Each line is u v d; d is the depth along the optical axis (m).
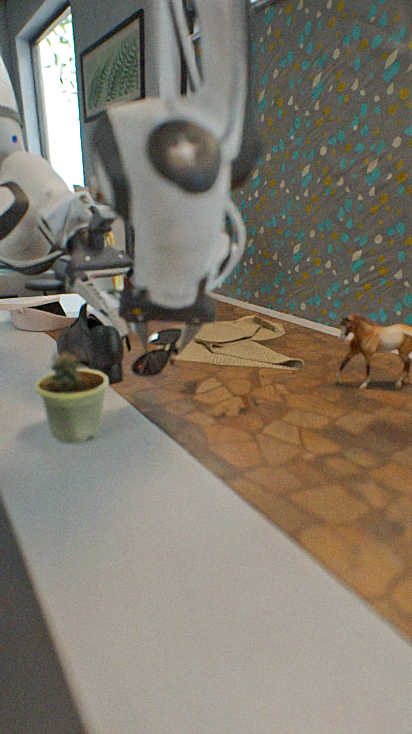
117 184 0.386
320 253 1.269
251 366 0.905
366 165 1.101
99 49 2.959
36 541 0.416
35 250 0.751
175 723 0.275
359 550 0.418
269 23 1.274
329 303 1.275
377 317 1.152
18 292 4.013
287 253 1.376
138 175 0.351
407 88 0.987
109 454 0.567
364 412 0.717
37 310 1.066
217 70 0.393
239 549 0.416
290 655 0.319
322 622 0.346
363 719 0.282
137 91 2.656
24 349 0.964
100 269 0.688
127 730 0.270
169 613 0.348
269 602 0.361
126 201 0.396
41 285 3.591
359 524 0.454
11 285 3.960
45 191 0.685
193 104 0.410
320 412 0.710
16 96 4.758
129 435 0.616
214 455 0.570
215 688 0.295
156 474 0.528
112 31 2.747
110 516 0.453
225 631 0.335
